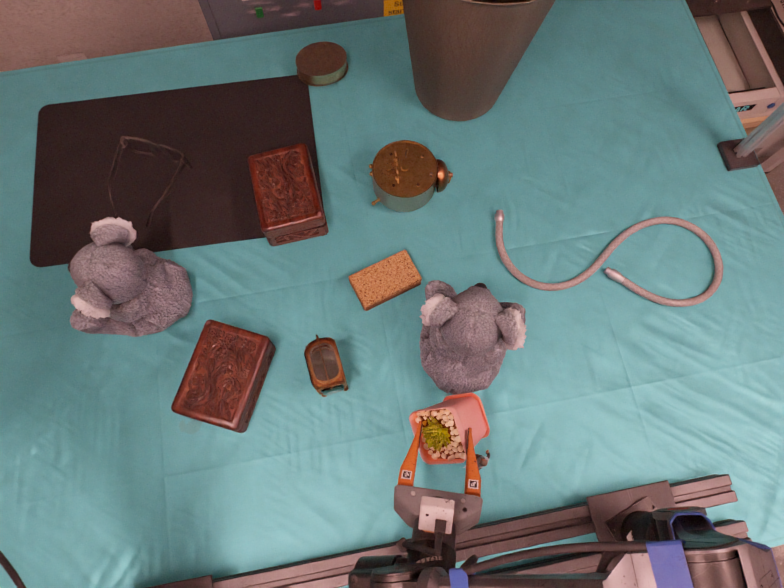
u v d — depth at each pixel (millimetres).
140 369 898
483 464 792
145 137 1030
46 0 1527
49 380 890
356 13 1254
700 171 1027
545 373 905
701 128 1057
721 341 926
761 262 971
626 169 1026
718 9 1618
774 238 986
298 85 1070
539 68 1095
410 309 936
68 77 1074
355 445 865
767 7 1630
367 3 1233
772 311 943
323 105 1061
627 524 770
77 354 904
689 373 908
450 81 942
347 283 949
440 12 807
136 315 848
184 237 968
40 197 988
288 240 956
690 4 1622
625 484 852
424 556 597
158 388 889
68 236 965
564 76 1090
